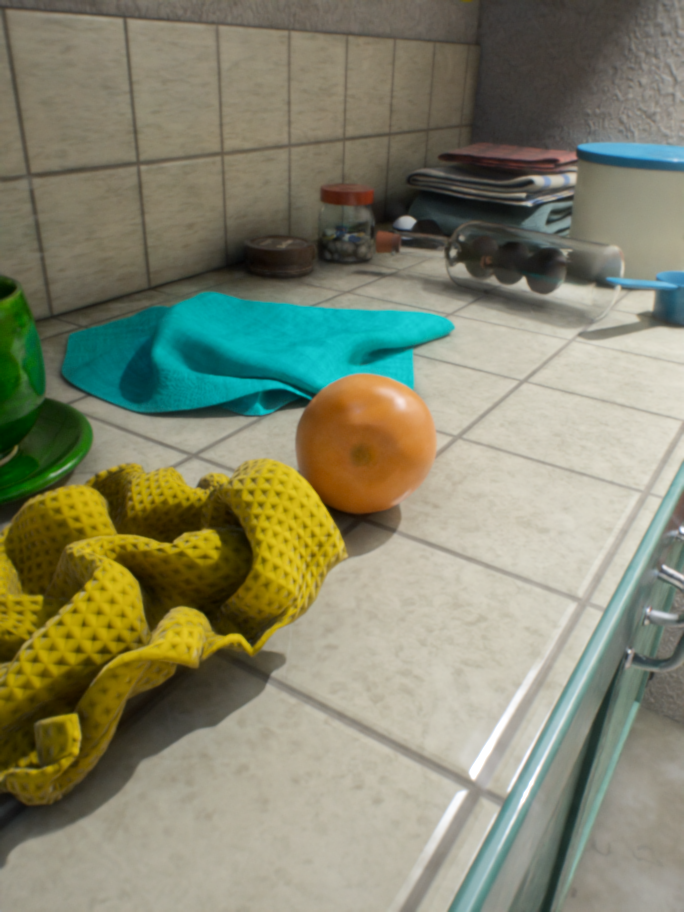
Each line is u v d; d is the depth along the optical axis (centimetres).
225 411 46.6
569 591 31.8
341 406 33.4
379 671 27.3
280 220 83.1
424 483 39.5
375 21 89.4
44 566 29.9
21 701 22.1
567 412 48.2
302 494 26.8
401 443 33.1
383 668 27.5
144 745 24.1
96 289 64.4
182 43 64.6
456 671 27.4
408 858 21.0
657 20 99.0
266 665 27.4
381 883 20.3
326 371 49.2
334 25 83.2
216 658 27.6
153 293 68.5
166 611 27.1
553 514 37.2
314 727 24.9
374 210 99.4
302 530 26.4
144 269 68.4
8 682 22.1
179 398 45.6
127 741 24.2
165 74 64.1
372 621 29.7
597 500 38.6
